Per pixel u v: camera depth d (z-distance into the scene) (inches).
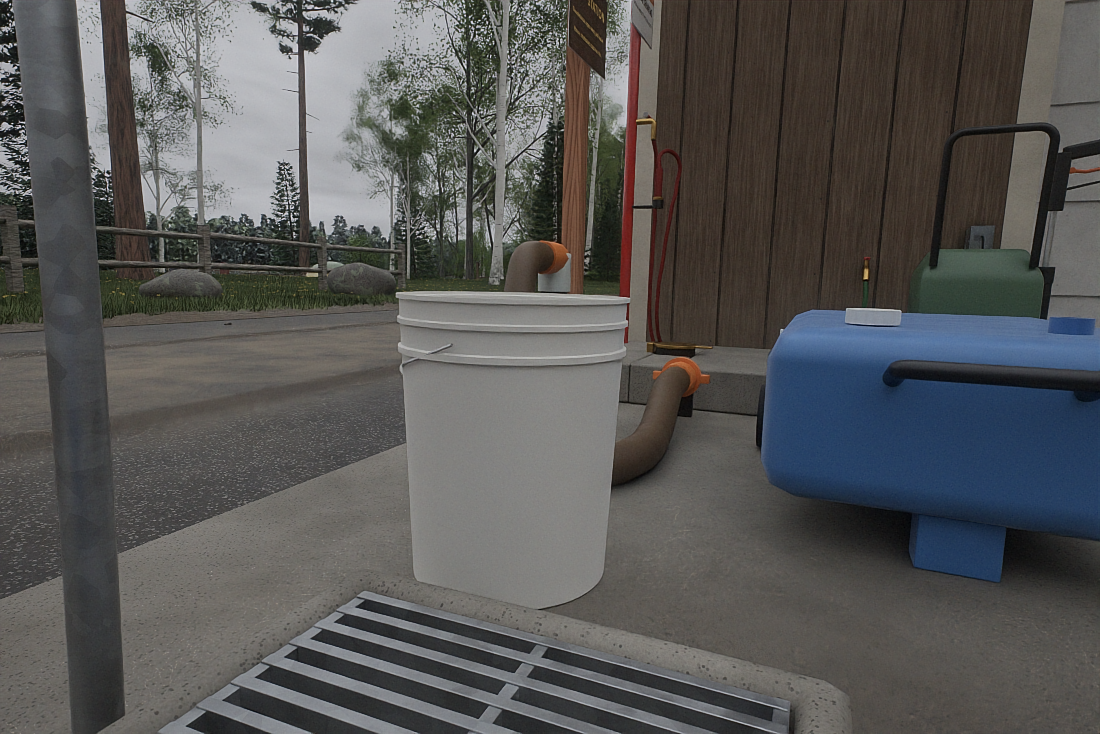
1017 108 93.74
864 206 102.41
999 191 95.58
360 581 26.88
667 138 112.94
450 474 29.25
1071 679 26.29
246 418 67.48
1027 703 24.67
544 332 27.57
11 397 75.55
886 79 99.43
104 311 207.06
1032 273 72.21
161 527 38.90
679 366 68.85
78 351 18.50
